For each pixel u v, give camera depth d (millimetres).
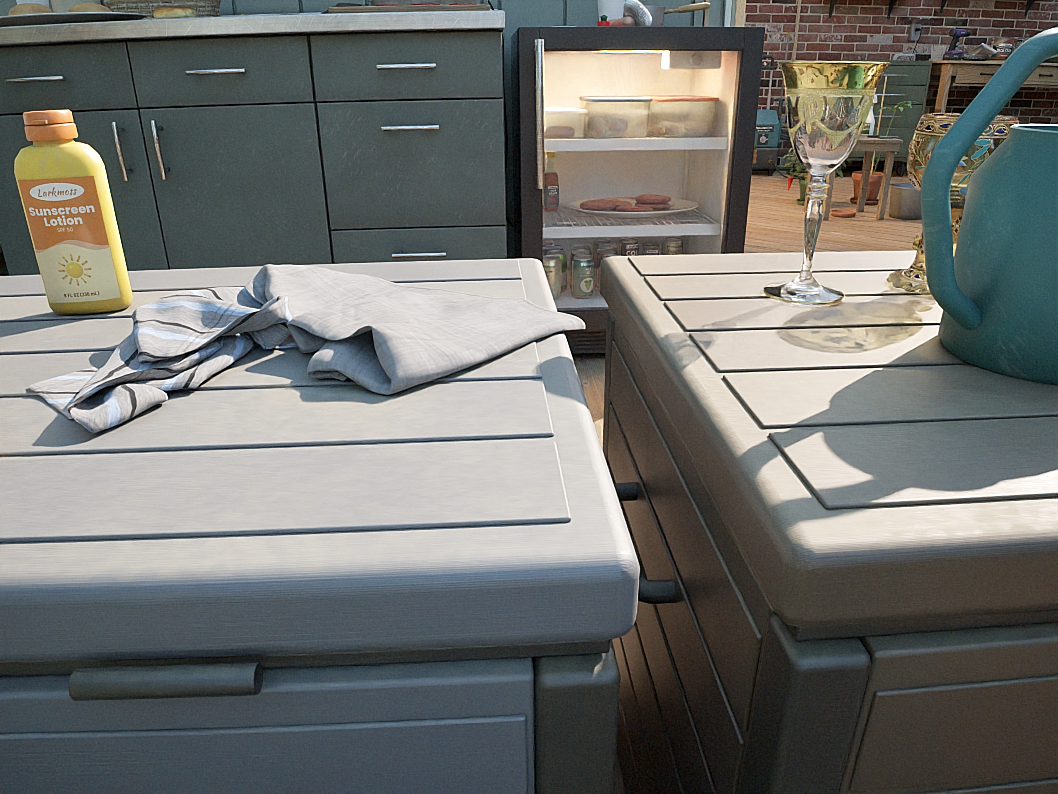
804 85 571
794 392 463
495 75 1739
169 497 356
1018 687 351
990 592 329
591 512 345
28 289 724
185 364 487
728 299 662
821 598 324
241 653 319
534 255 1950
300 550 319
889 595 326
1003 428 413
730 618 428
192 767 339
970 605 332
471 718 338
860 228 3909
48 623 305
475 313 580
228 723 332
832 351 530
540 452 395
